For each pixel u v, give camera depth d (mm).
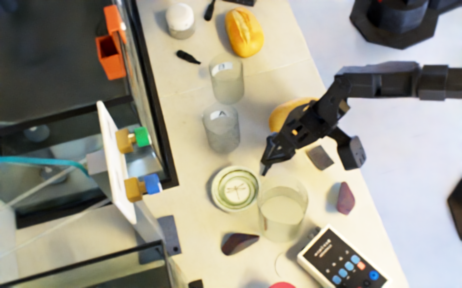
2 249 881
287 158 806
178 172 986
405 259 938
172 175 978
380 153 1037
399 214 977
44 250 935
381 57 1142
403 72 684
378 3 1122
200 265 901
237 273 890
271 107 1036
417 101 1085
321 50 1163
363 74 704
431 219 968
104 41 810
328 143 990
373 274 834
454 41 1147
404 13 1101
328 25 1193
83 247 932
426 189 995
